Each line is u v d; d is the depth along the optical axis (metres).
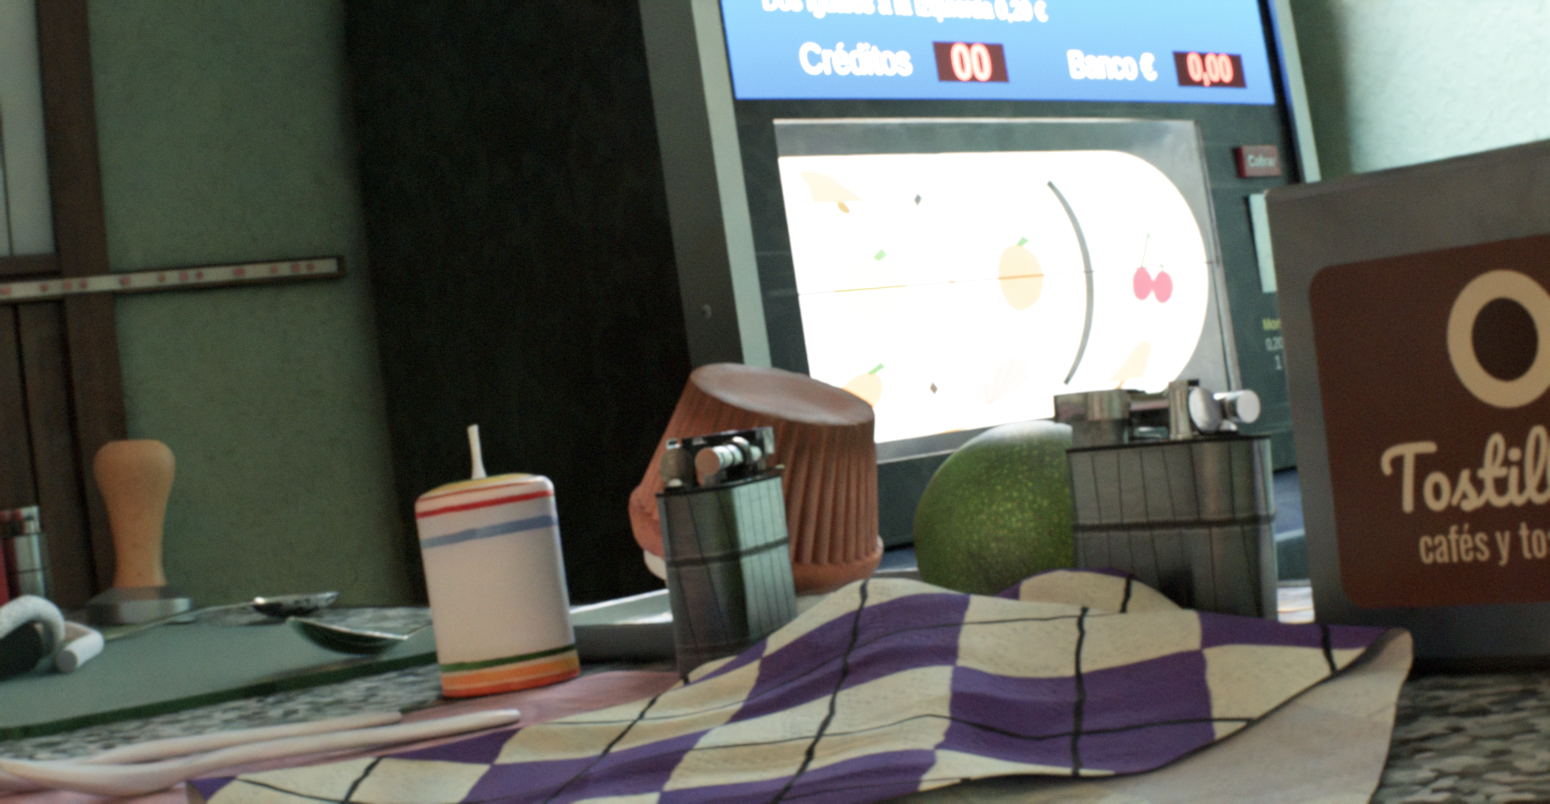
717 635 0.538
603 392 1.482
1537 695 0.377
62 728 0.624
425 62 1.618
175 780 0.474
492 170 1.561
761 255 1.396
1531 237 0.393
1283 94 1.790
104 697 0.678
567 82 1.480
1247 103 1.757
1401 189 0.416
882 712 0.380
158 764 0.481
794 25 1.436
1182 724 0.363
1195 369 1.742
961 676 0.386
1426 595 0.420
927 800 0.336
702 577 0.538
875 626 0.426
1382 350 0.423
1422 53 1.765
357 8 1.689
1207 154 1.712
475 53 1.564
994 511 0.506
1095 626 0.403
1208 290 1.723
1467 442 0.409
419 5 1.618
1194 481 0.449
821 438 0.607
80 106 1.573
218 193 1.660
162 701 0.647
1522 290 0.396
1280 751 0.348
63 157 1.561
